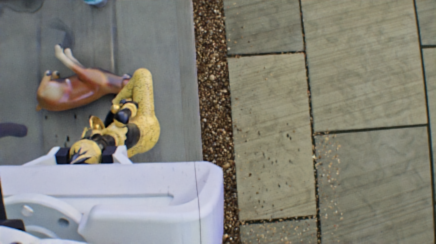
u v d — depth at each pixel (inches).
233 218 52.68
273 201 52.57
